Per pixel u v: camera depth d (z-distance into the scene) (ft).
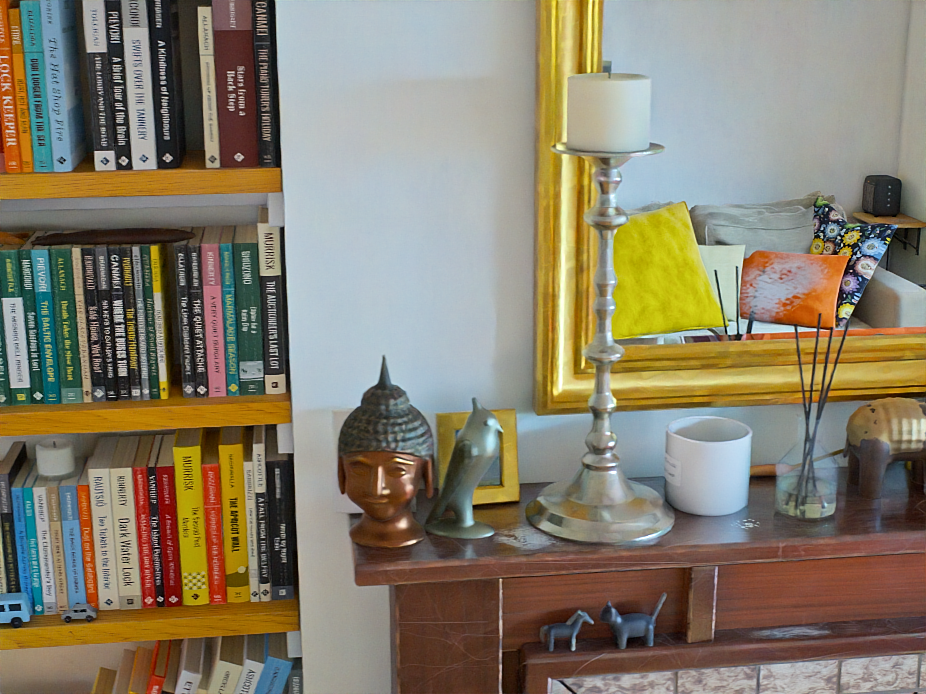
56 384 5.678
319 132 4.857
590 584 5.238
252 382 5.786
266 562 6.015
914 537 4.803
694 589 5.191
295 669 6.153
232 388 5.785
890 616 5.441
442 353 5.128
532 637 5.265
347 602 5.343
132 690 6.029
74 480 5.877
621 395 5.155
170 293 6.195
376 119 4.871
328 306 5.026
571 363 5.132
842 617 5.415
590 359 4.767
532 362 5.182
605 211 4.629
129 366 5.694
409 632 5.068
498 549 4.688
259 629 5.968
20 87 5.294
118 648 6.612
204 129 5.440
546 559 4.646
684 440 4.919
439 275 5.048
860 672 5.445
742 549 4.729
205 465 5.864
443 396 5.172
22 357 5.635
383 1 4.768
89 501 5.847
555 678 5.187
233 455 5.874
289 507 5.967
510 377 5.186
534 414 5.237
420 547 4.708
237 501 5.932
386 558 4.622
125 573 5.950
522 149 4.965
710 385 5.207
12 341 5.612
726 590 5.318
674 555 4.702
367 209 4.951
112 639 5.894
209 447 6.076
